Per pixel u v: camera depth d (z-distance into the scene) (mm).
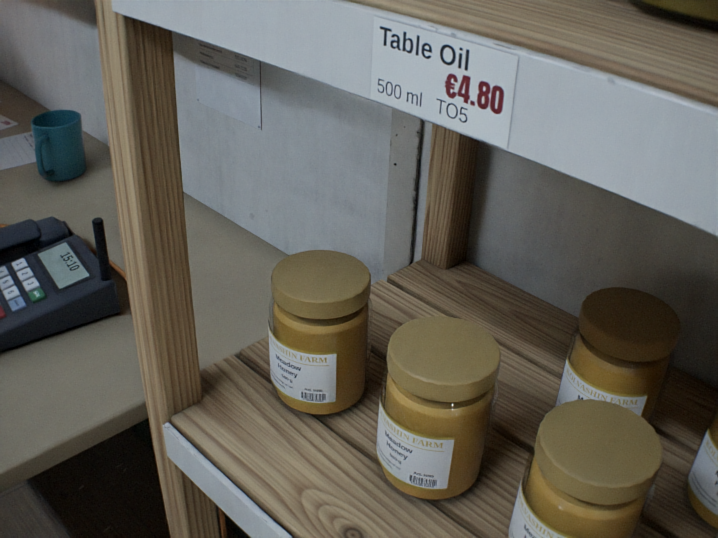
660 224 613
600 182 224
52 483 1573
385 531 481
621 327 500
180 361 552
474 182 737
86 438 716
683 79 207
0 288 856
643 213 621
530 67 228
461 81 249
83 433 712
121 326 860
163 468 613
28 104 1494
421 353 471
